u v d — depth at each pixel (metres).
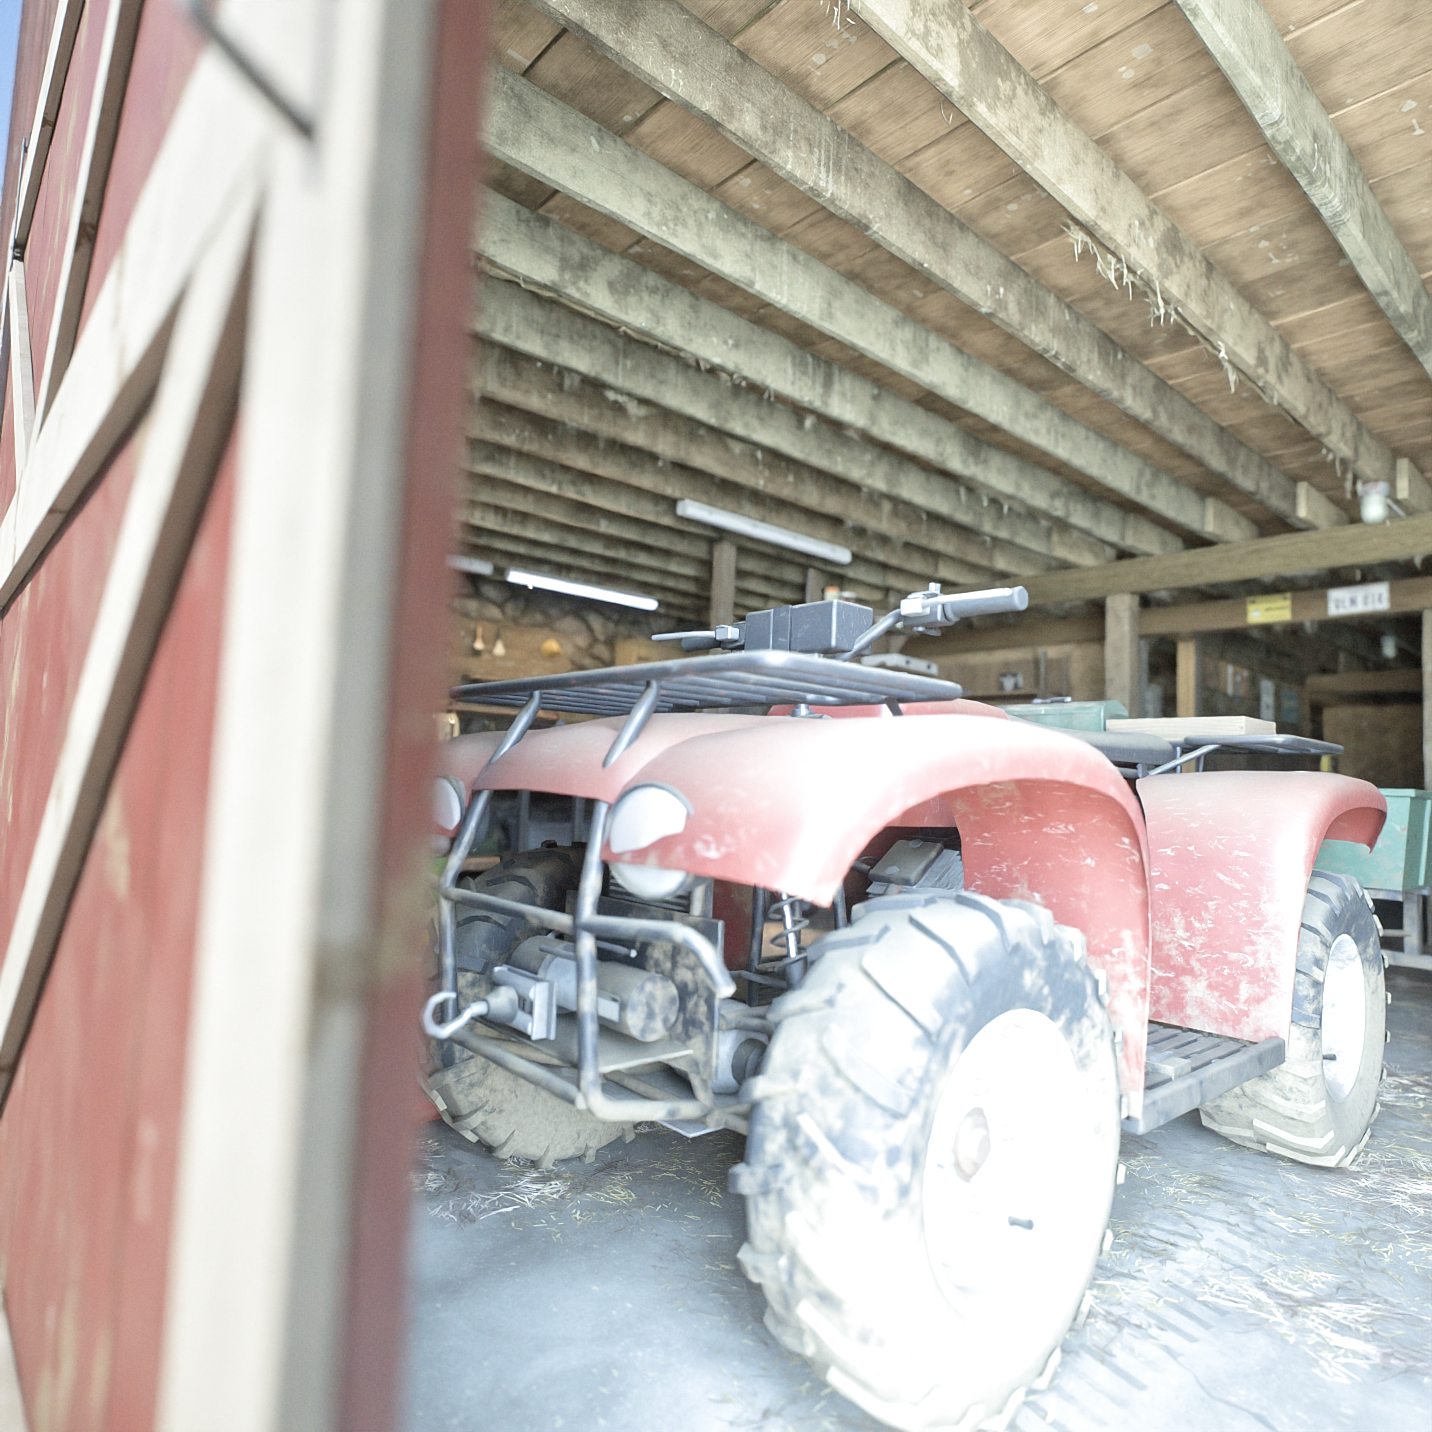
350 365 0.305
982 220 2.516
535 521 5.246
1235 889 1.768
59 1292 0.677
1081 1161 1.176
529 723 1.408
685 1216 1.528
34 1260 0.781
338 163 0.327
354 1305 0.297
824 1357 0.964
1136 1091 1.274
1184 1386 1.136
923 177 2.349
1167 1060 1.537
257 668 0.352
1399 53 1.906
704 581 6.618
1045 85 2.031
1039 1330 1.075
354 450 0.305
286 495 0.342
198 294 0.501
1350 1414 1.096
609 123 2.205
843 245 2.658
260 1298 0.290
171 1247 0.455
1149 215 2.366
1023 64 1.975
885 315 2.913
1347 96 2.026
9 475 1.948
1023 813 1.393
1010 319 2.654
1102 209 2.186
